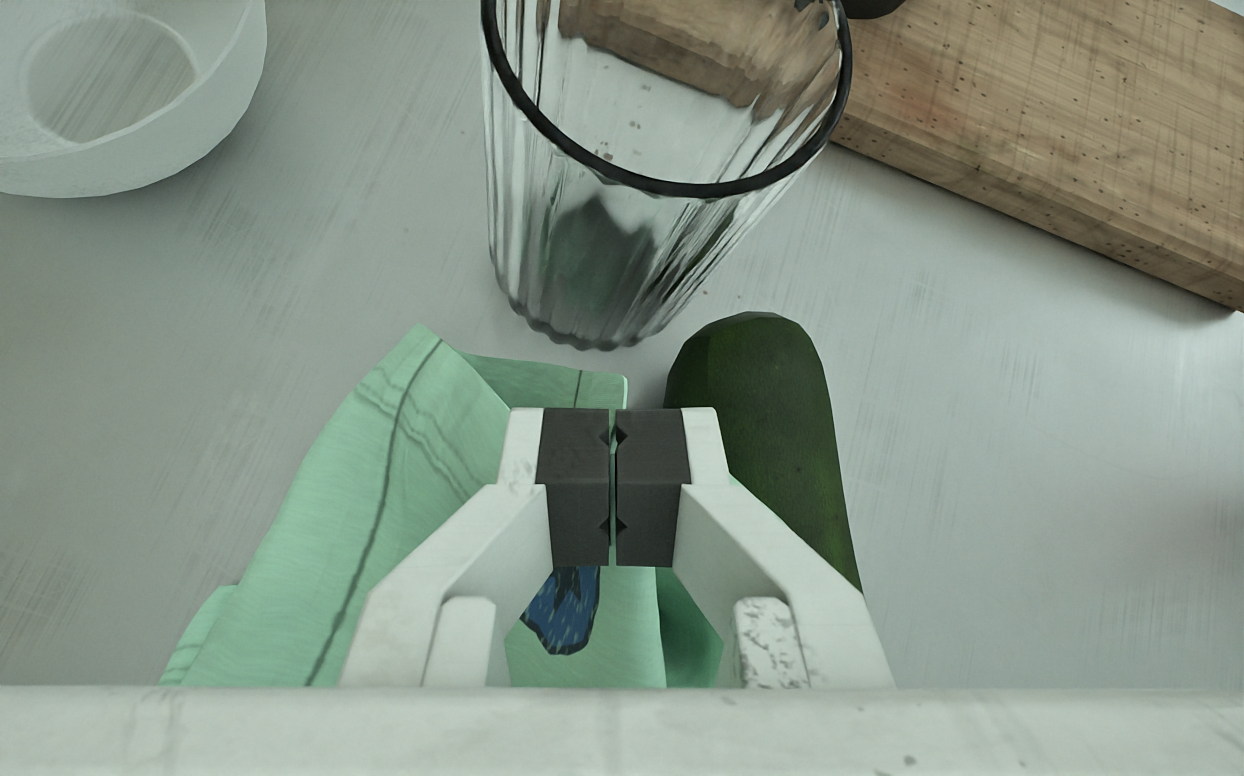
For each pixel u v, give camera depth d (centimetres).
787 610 6.3
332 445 15.8
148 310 17.7
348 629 15.7
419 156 20.0
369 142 19.8
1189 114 23.4
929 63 21.8
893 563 19.9
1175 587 21.4
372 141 19.9
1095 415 22.3
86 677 15.7
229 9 18.5
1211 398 23.4
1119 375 22.9
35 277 17.4
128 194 18.3
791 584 6.5
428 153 20.1
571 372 13.2
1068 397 22.3
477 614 6.3
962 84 21.9
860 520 20.0
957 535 20.5
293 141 19.4
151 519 16.6
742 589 7.3
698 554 8.0
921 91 21.5
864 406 20.9
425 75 20.7
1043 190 21.7
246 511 17.1
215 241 18.4
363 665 5.9
